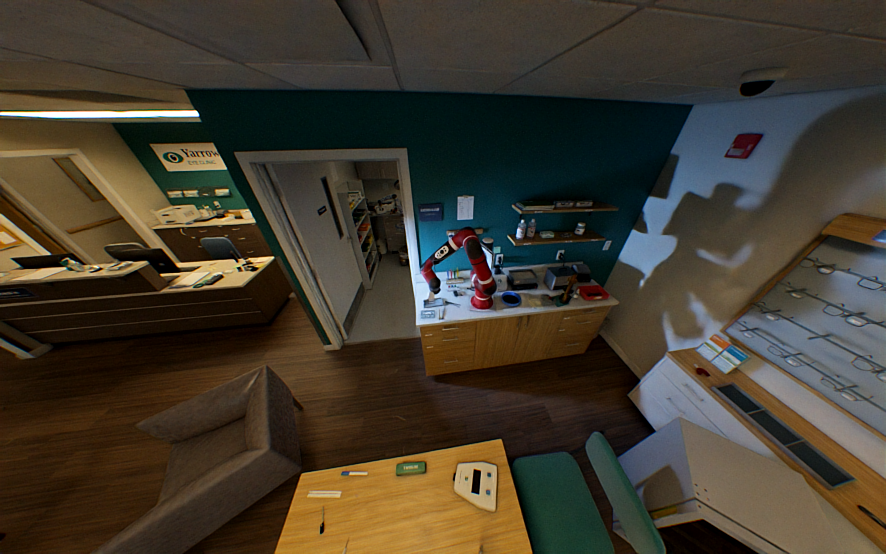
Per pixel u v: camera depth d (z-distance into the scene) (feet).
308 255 6.428
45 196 10.507
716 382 4.574
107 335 8.236
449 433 6.002
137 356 7.954
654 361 6.801
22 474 5.067
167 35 1.837
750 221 4.476
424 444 5.777
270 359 7.935
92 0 1.367
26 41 1.854
